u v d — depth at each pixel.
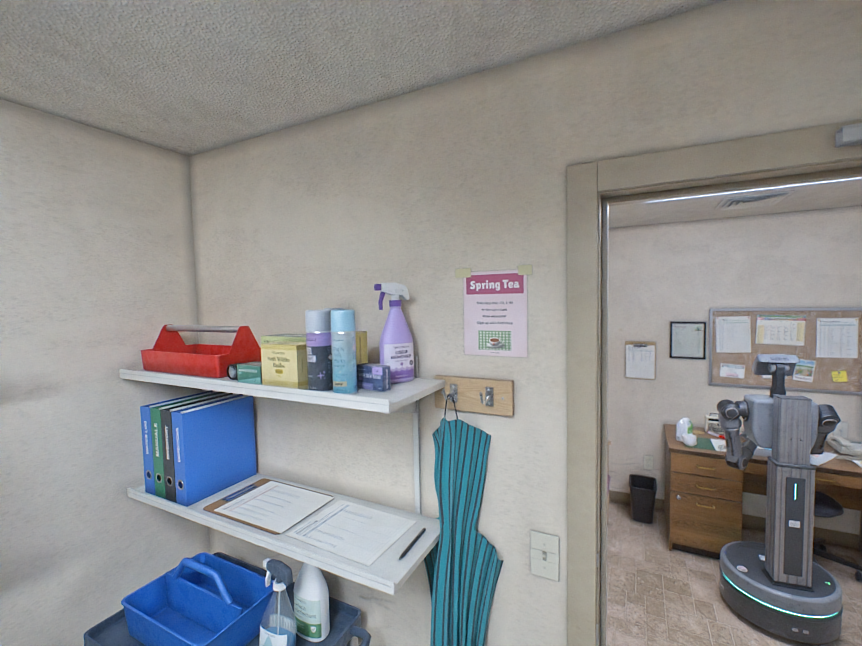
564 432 0.983
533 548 1.031
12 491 1.132
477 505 1.077
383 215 1.181
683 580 2.578
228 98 1.128
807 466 2.089
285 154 1.341
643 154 0.861
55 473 1.215
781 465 2.124
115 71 0.987
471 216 1.058
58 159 1.216
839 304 2.827
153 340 1.458
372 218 1.199
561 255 0.961
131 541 1.400
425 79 1.052
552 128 0.953
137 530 1.417
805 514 2.104
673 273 3.268
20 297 1.143
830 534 2.921
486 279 1.048
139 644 1.184
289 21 0.824
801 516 2.109
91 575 1.298
